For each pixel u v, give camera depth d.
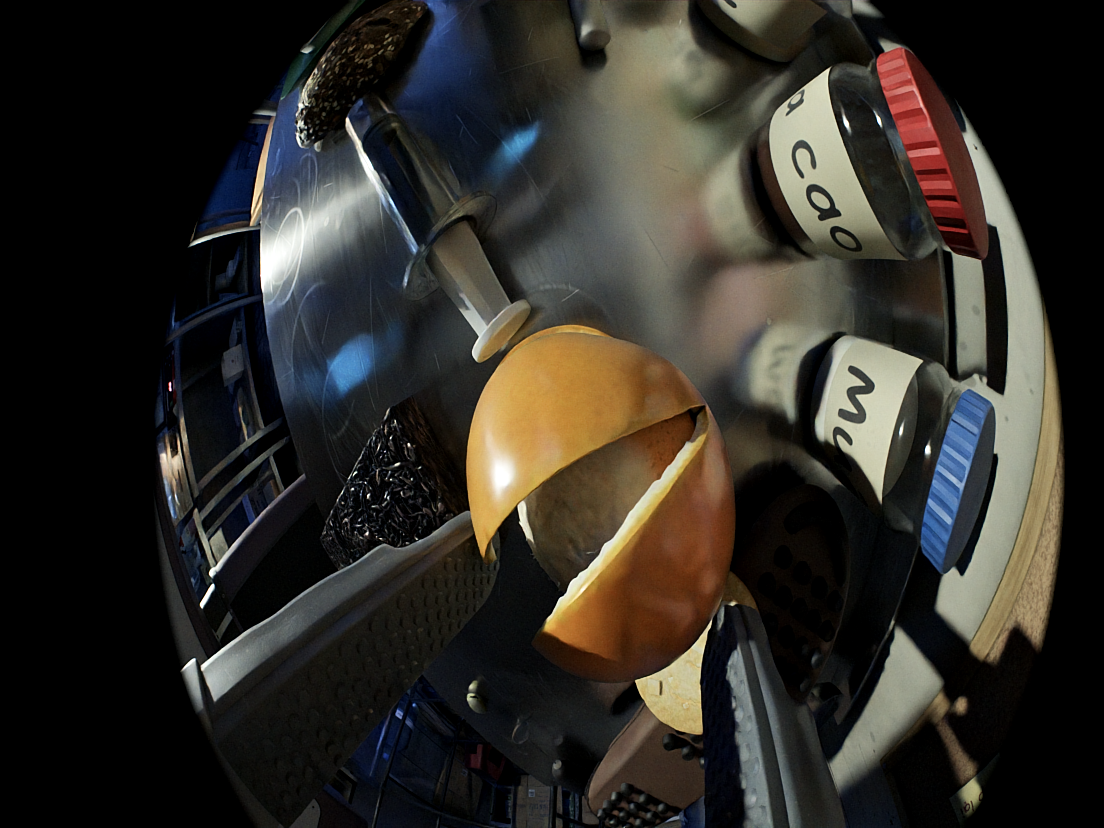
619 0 0.052
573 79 0.078
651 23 0.061
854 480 0.107
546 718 0.239
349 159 0.071
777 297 0.119
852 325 0.121
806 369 0.132
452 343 0.122
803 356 0.129
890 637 0.168
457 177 0.093
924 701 0.098
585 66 0.075
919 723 0.089
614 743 0.211
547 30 0.061
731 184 0.100
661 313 0.123
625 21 0.060
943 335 0.073
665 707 0.142
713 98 0.081
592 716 0.237
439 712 1.491
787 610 0.135
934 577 0.112
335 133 0.056
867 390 0.091
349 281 0.102
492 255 0.110
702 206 0.105
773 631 0.131
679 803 0.153
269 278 0.080
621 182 0.101
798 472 0.154
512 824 1.767
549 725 0.245
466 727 1.778
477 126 0.083
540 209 0.104
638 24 0.061
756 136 0.088
